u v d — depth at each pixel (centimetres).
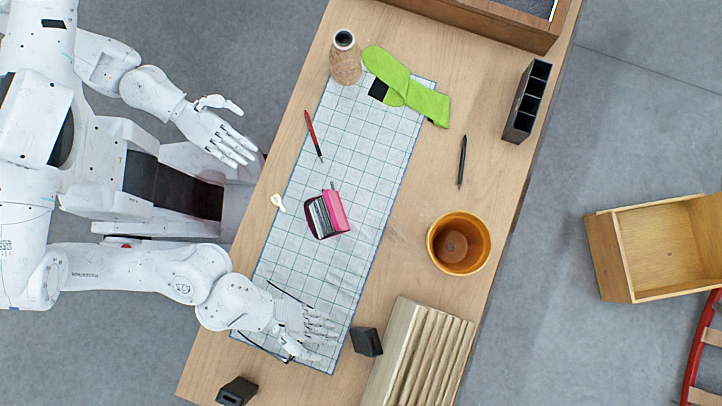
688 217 220.8
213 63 232.9
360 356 125.6
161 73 115.4
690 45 233.5
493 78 135.4
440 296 127.6
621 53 233.0
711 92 230.4
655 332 215.7
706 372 213.3
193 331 216.4
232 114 229.6
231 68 232.6
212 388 124.7
